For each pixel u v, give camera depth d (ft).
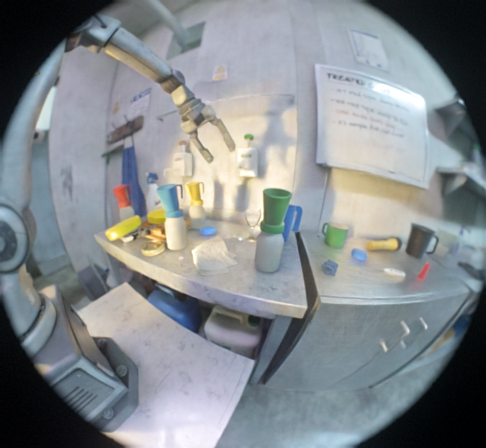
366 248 1.461
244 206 2.231
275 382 1.414
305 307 0.744
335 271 1.012
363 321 0.715
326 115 1.442
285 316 0.868
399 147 1.173
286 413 1.084
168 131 2.232
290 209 1.481
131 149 2.346
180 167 2.097
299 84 1.430
